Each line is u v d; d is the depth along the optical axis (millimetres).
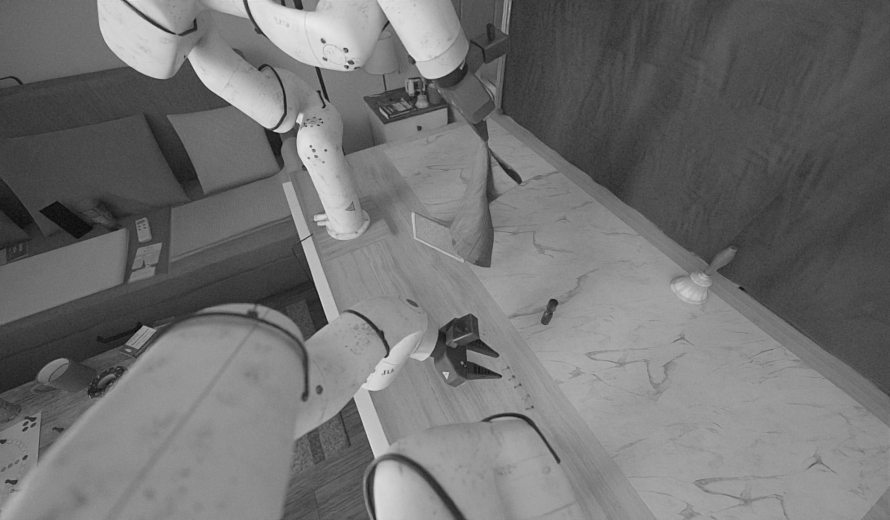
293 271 1662
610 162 970
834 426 587
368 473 258
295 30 370
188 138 1582
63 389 990
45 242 1494
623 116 872
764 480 541
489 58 459
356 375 342
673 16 689
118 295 1319
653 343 696
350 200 842
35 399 1014
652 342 698
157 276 1357
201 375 157
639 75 793
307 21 360
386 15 382
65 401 1007
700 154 747
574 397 633
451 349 583
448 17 383
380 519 232
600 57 872
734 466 554
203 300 1531
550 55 1016
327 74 1920
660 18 709
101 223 1471
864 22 481
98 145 1438
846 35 503
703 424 595
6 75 1386
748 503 523
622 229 911
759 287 744
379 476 245
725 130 687
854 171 549
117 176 1485
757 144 646
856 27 491
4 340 1242
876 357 614
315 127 690
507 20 1104
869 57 491
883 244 551
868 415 597
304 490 1206
